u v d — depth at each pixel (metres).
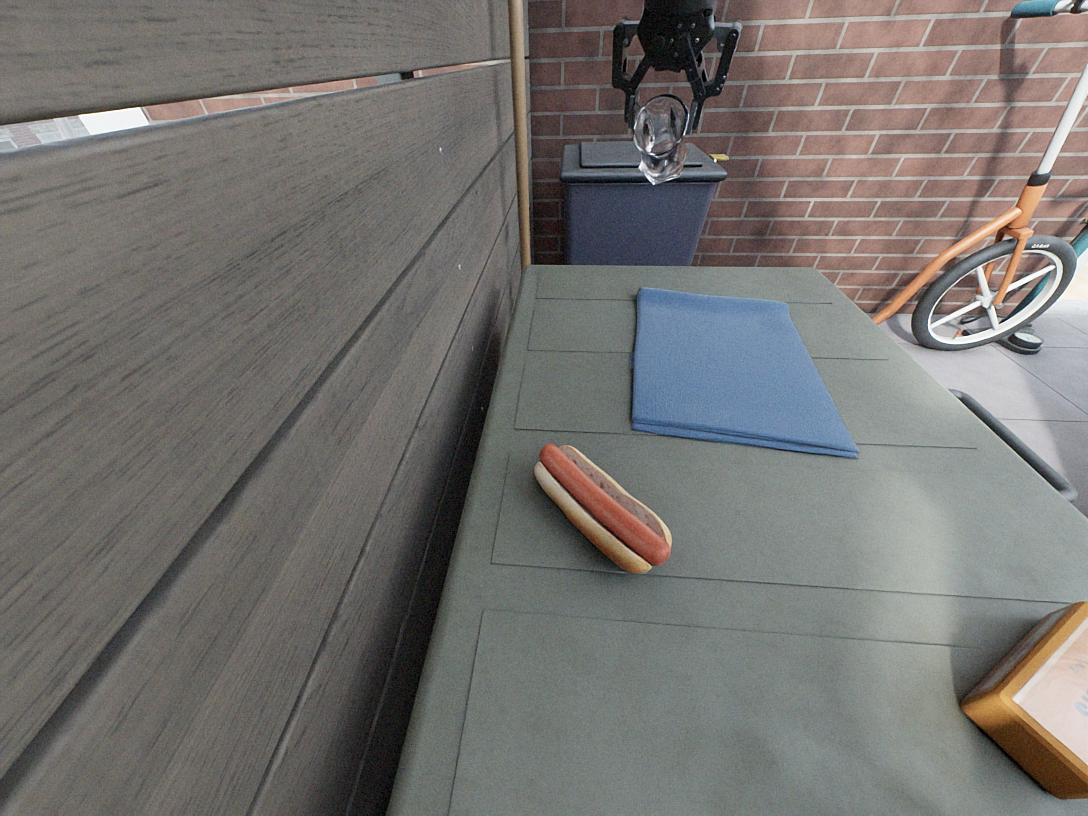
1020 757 0.196
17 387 0.099
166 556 0.139
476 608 0.266
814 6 1.018
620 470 0.349
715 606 0.263
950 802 0.191
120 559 0.124
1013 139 1.167
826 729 0.213
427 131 0.370
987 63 1.061
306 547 0.216
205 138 0.148
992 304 1.240
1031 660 0.208
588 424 0.393
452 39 0.434
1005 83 1.085
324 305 0.224
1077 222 1.299
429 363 0.401
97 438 0.117
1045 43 1.026
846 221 1.359
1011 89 1.092
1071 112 0.920
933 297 1.241
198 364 0.148
